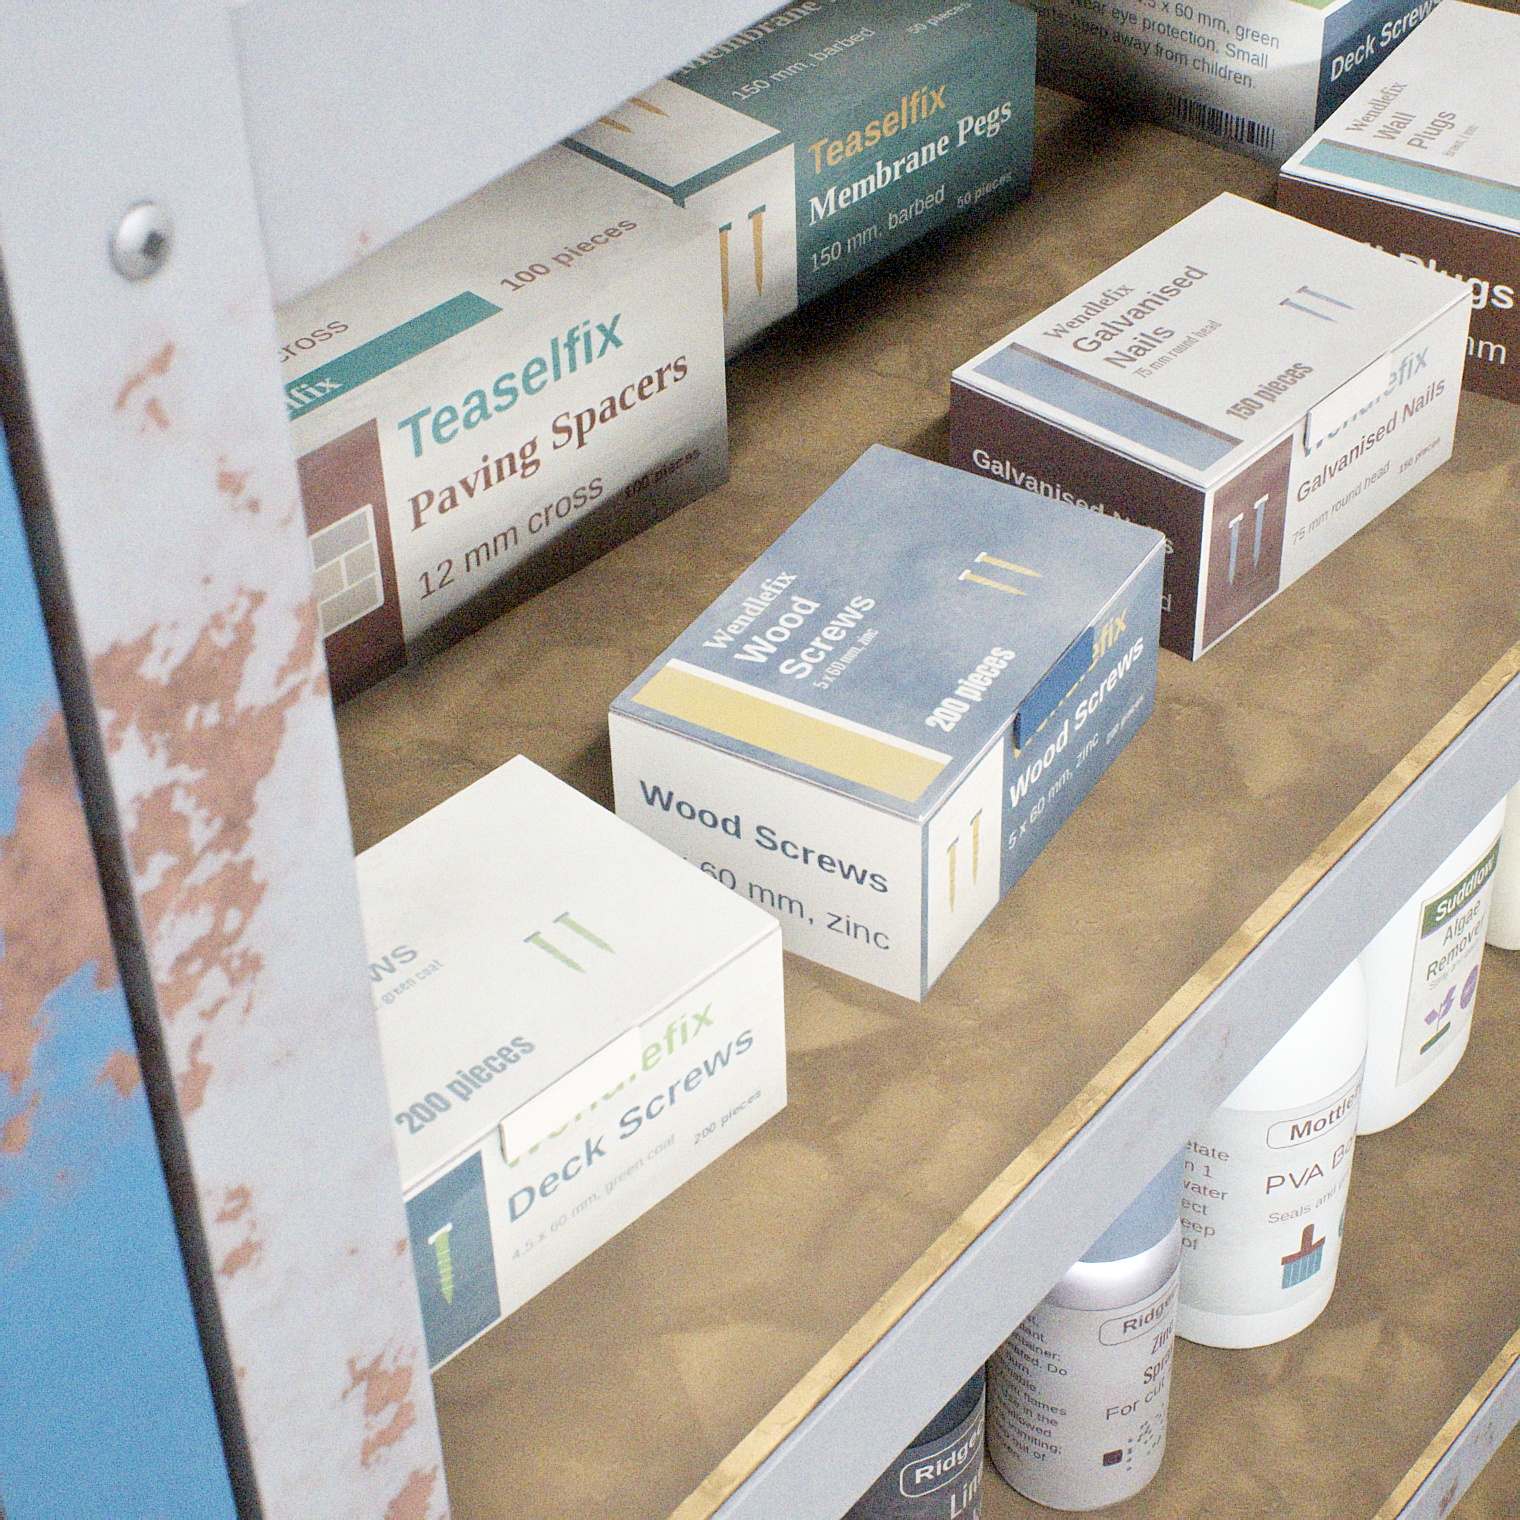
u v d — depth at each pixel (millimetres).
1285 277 936
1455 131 1002
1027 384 895
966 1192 739
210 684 425
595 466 920
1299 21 1071
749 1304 714
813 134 1000
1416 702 876
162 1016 445
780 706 784
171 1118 460
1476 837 1221
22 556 387
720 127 1000
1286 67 1084
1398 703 875
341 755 871
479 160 433
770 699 786
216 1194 471
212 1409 493
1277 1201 1153
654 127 1001
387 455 854
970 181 1071
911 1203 736
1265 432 872
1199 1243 1173
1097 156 1121
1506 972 1366
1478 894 1248
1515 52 1042
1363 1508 1150
